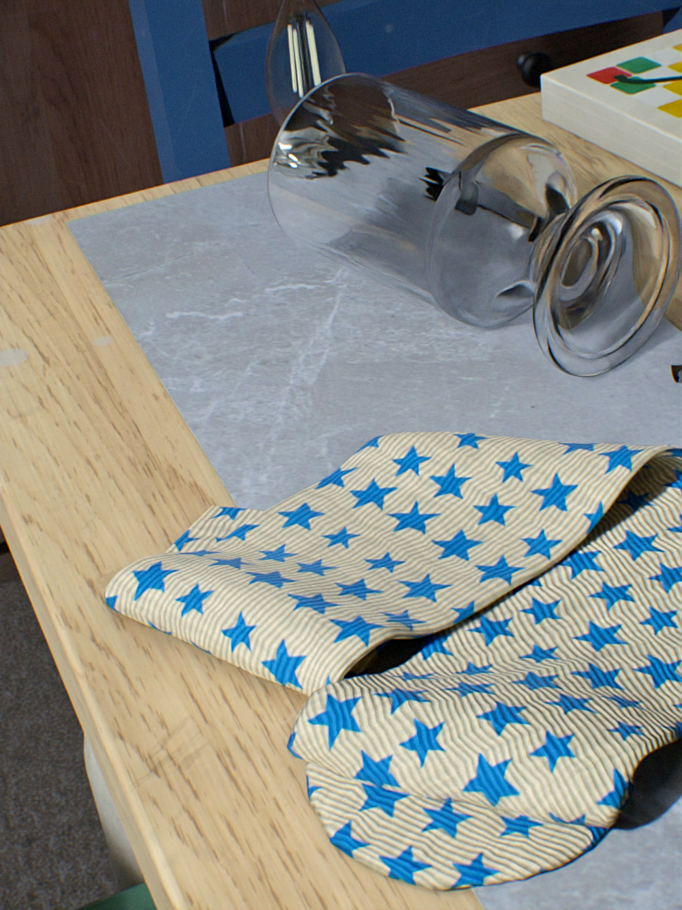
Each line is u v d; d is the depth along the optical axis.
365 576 0.547
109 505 0.610
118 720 0.520
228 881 0.464
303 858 0.468
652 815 0.465
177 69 1.087
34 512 0.611
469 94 1.730
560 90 0.810
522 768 0.459
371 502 0.580
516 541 0.557
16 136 1.600
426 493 0.579
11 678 1.733
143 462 0.629
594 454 0.572
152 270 0.743
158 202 0.796
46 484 0.624
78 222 0.788
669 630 0.520
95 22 1.573
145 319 0.710
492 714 0.473
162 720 0.518
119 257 0.756
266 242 0.753
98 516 0.605
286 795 0.488
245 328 0.696
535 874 0.453
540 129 0.823
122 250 0.761
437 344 0.672
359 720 0.479
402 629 0.516
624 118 0.775
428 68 1.701
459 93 1.726
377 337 0.680
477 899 0.450
